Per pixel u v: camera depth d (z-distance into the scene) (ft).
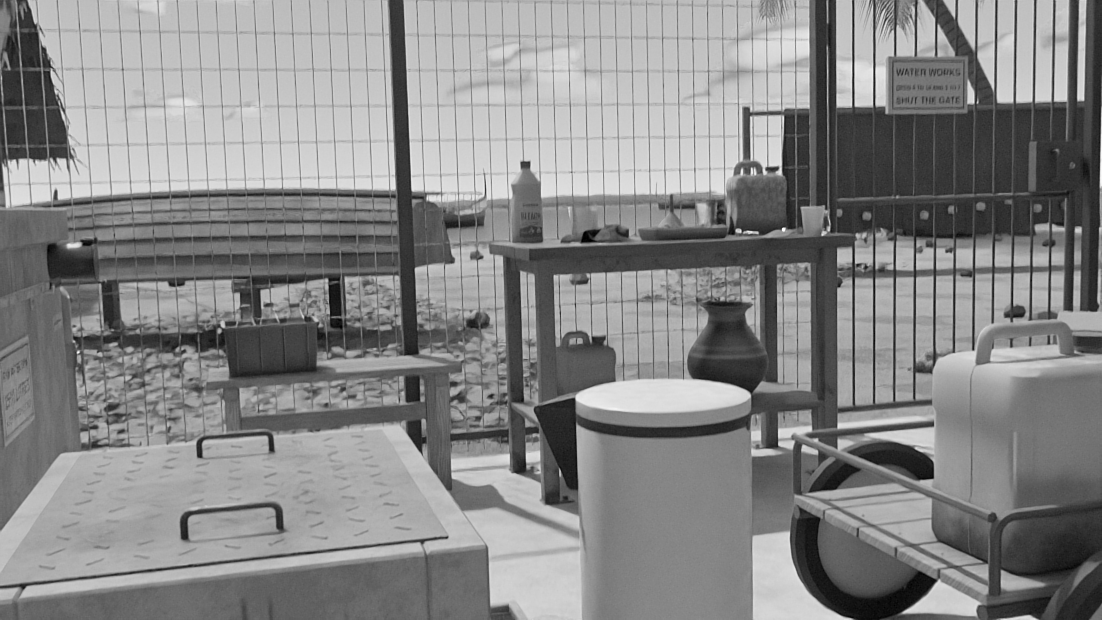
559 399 6.333
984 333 5.820
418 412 12.165
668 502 5.719
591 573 6.031
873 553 7.687
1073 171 14.498
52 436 10.052
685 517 5.730
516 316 12.118
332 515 5.648
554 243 11.480
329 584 4.948
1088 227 14.627
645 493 5.736
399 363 11.634
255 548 5.134
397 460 6.832
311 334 11.168
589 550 6.034
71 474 6.719
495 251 11.956
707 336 11.994
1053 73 14.426
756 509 10.573
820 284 11.656
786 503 10.748
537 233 11.873
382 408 12.051
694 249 11.000
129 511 5.840
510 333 12.117
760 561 9.064
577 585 8.626
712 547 5.789
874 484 7.649
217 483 6.387
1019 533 5.584
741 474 5.899
